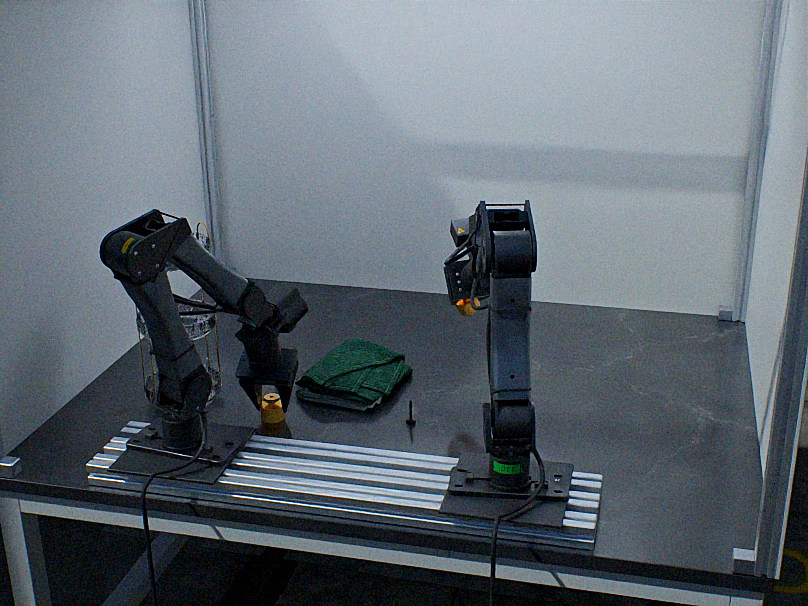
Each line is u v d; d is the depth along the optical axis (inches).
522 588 106.29
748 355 90.27
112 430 79.25
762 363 78.71
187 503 70.17
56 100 78.64
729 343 92.57
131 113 89.69
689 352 90.94
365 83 98.32
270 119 101.81
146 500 70.90
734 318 96.85
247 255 107.68
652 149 94.29
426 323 97.31
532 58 93.91
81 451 76.42
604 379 86.31
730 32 89.27
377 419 80.42
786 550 111.72
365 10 95.88
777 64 86.19
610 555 64.25
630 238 97.66
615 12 90.87
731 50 89.76
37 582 77.26
